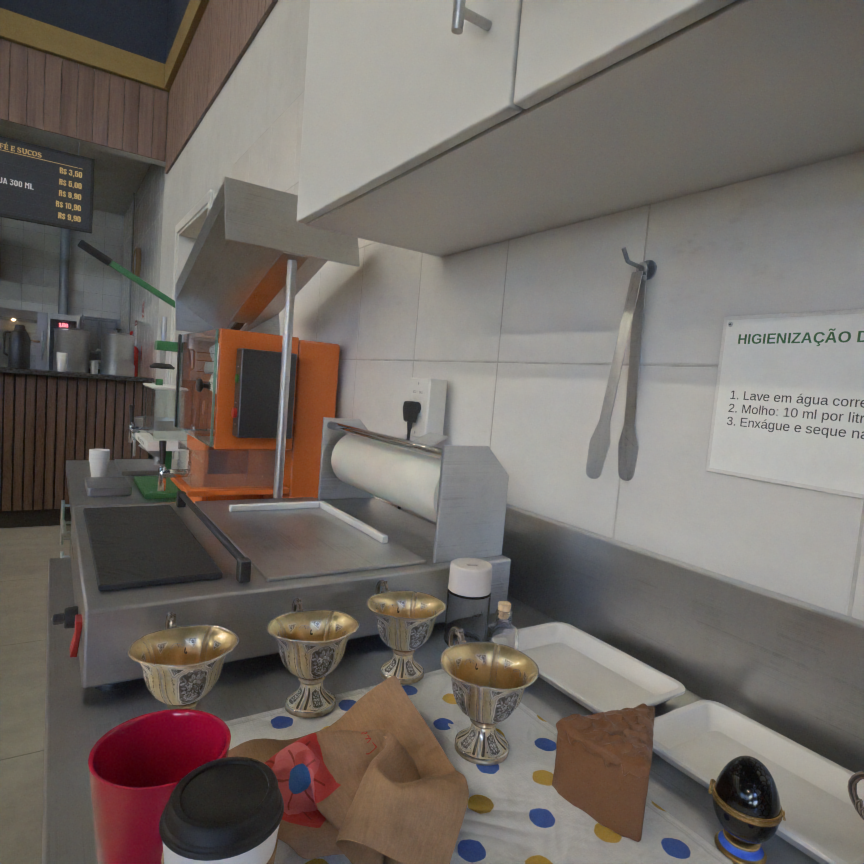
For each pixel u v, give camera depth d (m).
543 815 0.483
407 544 0.919
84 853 0.409
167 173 4.352
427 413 1.156
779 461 0.649
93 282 7.006
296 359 1.492
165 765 0.424
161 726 0.424
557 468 0.938
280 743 0.533
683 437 0.753
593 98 0.532
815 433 0.619
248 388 1.433
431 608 0.715
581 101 0.539
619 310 0.843
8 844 1.480
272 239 1.253
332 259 1.326
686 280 0.755
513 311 1.038
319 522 0.987
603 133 0.600
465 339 1.157
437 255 1.224
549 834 0.462
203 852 0.300
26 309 6.680
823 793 0.536
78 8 3.942
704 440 0.728
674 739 0.599
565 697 0.677
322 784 0.449
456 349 1.182
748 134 0.577
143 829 0.352
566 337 0.929
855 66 0.451
